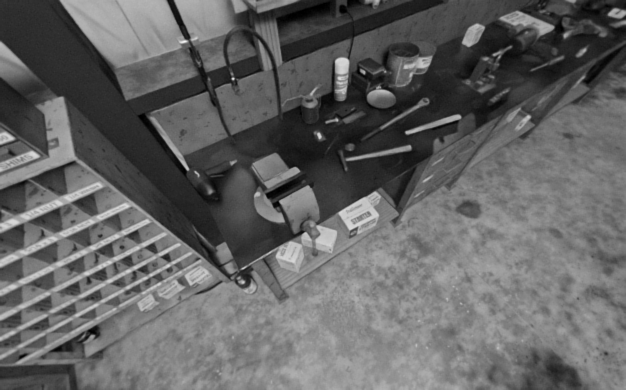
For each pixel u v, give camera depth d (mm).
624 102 2636
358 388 1417
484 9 1628
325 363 1483
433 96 1362
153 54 1038
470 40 1588
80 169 795
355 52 1295
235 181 1089
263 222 981
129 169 994
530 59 1527
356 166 1118
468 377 1433
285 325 1594
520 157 2275
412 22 1365
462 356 1486
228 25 1108
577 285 1683
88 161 705
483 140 1648
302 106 1204
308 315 1622
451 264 1776
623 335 1525
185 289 1594
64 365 1447
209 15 1031
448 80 1434
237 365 1487
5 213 715
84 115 853
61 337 1151
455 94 1367
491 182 2138
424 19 1398
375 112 1304
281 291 1512
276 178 838
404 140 1195
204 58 1026
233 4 815
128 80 956
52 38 689
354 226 1596
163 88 929
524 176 2163
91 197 861
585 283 1689
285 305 1657
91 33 876
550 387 1401
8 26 633
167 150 1178
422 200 2059
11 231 773
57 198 703
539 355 1481
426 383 1422
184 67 994
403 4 1257
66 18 726
